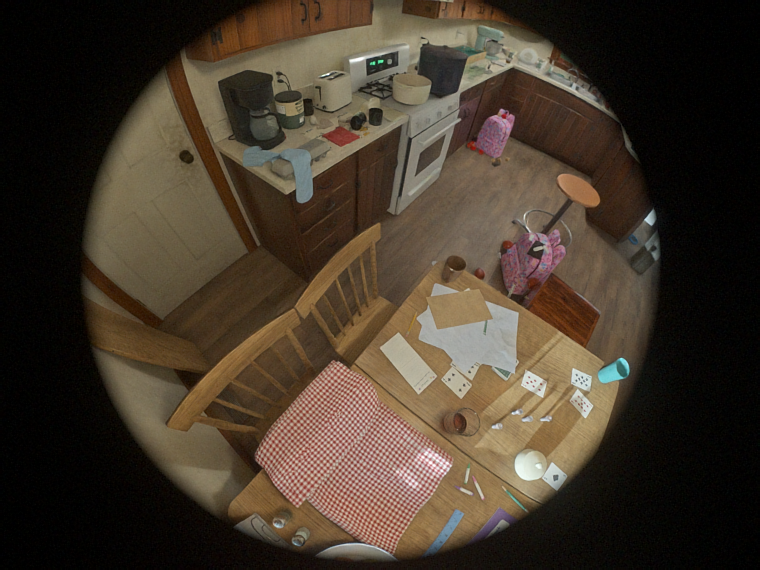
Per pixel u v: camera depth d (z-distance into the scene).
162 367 1.257
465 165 2.870
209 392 0.674
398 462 0.668
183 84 0.992
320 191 1.347
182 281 1.636
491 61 2.547
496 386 0.830
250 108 1.113
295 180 1.122
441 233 2.241
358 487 0.644
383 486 0.648
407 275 1.972
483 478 0.673
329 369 0.817
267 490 0.632
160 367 1.232
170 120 1.062
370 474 0.655
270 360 1.560
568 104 2.585
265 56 1.235
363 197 1.750
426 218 2.337
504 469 0.686
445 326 0.942
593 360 0.885
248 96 1.038
